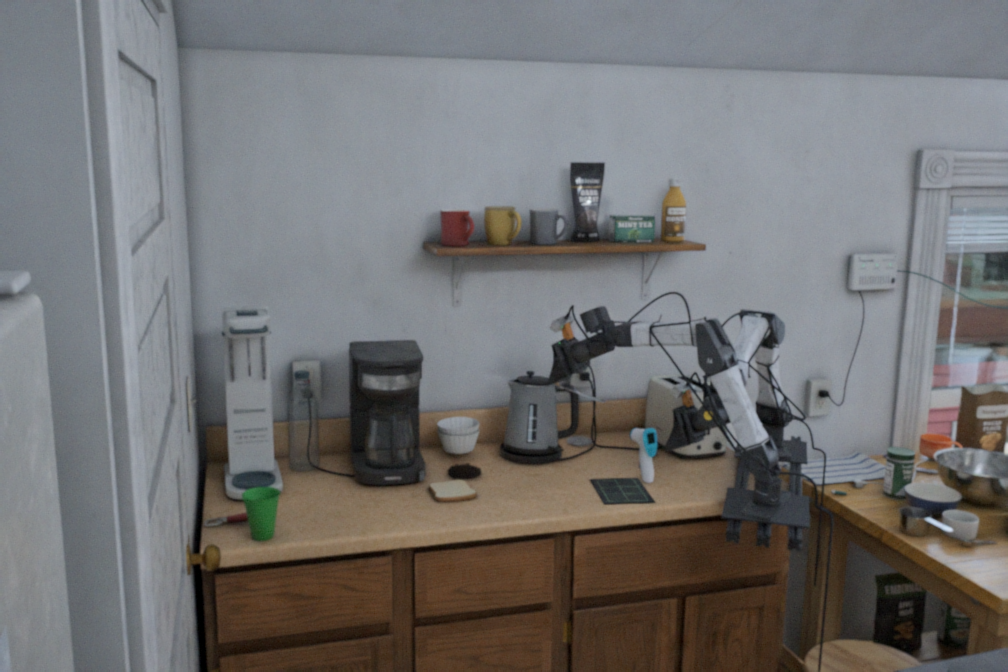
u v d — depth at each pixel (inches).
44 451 29.21
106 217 34.24
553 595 92.48
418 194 104.88
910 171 121.93
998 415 123.25
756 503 88.40
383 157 103.03
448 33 99.06
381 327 106.68
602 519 90.76
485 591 89.41
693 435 94.36
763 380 101.96
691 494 95.82
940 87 120.71
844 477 116.33
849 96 117.35
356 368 99.05
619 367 115.91
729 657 99.15
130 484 36.33
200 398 102.67
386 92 101.76
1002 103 123.79
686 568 95.17
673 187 108.81
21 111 31.84
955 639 120.47
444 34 99.12
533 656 92.25
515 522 88.39
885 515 105.03
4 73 31.48
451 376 110.12
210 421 103.45
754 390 121.90
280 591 83.79
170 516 63.93
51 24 31.58
